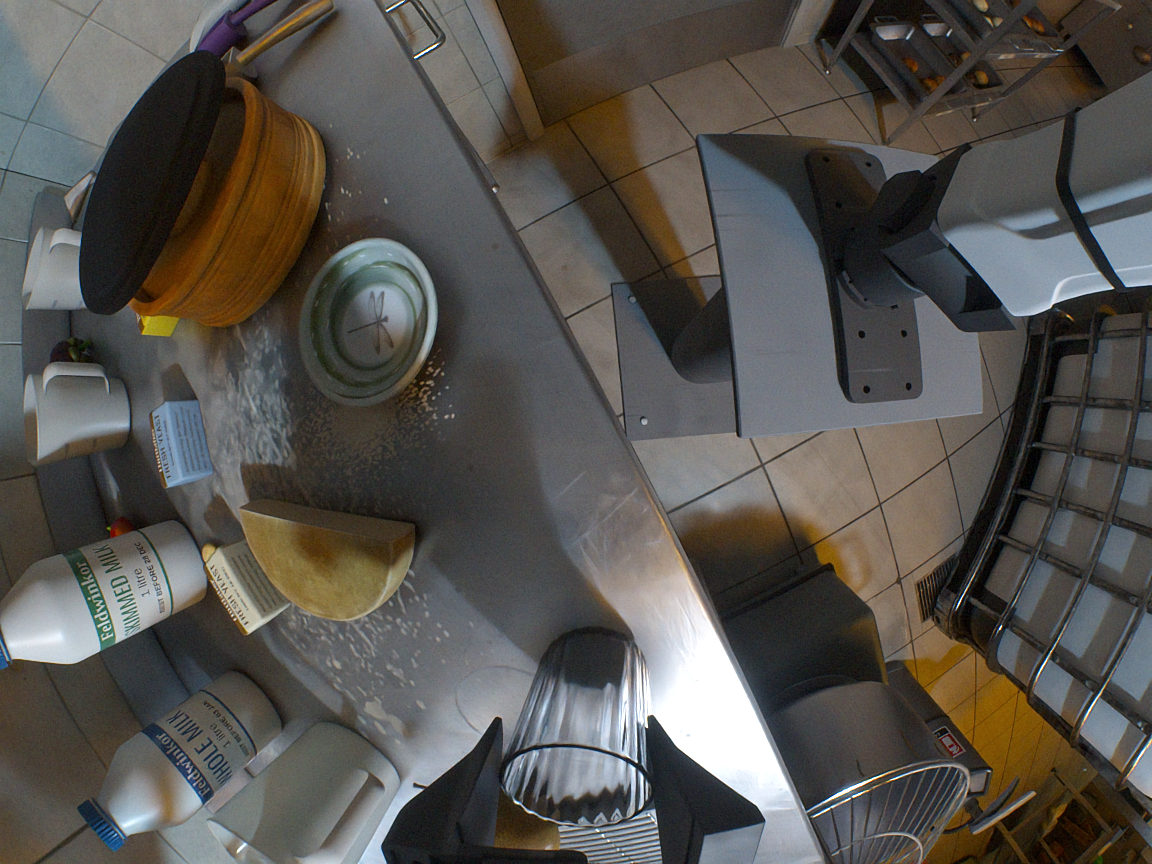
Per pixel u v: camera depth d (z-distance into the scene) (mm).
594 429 220
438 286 224
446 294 224
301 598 224
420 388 230
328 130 226
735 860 78
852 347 254
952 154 118
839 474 1047
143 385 272
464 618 239
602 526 223
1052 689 435
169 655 310
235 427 254
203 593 269
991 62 754
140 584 198
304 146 202
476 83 763
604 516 223
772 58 947
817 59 922
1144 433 378
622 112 1036
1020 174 73
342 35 218
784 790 224
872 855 416
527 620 234
